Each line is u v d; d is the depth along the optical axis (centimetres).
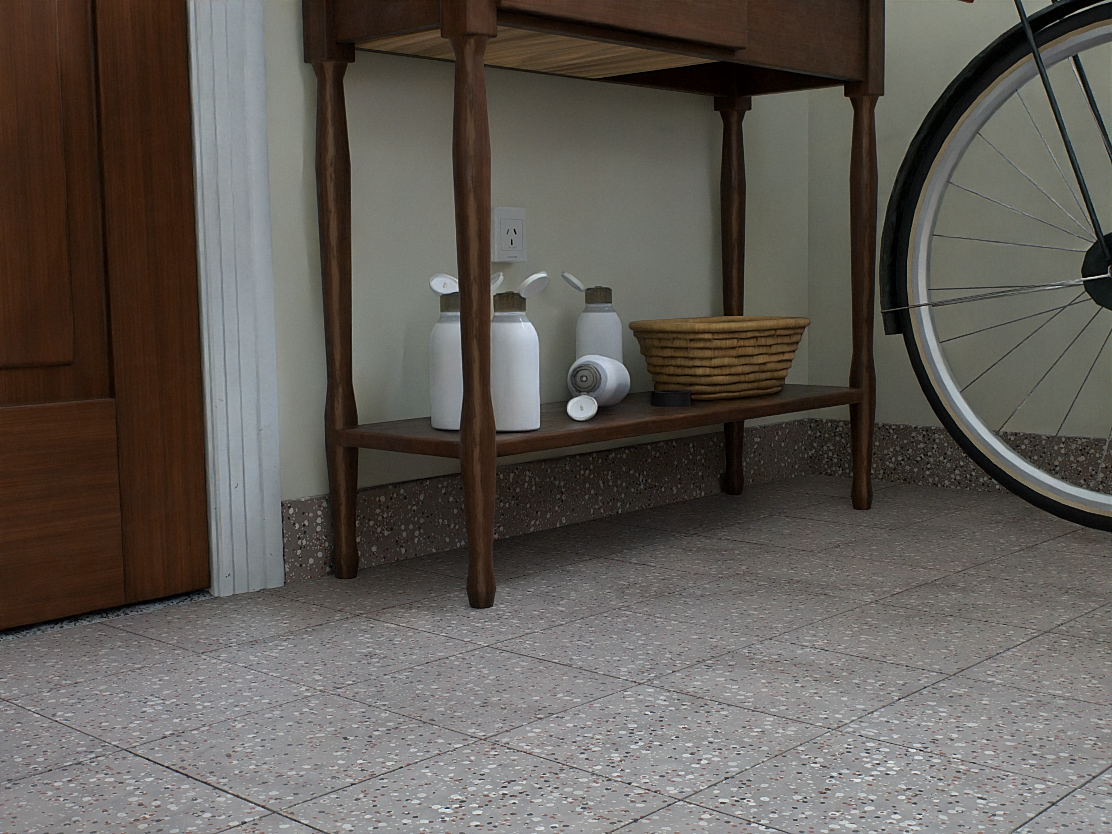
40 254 147.6
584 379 180.6
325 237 168.5
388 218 180.7
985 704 120.0
